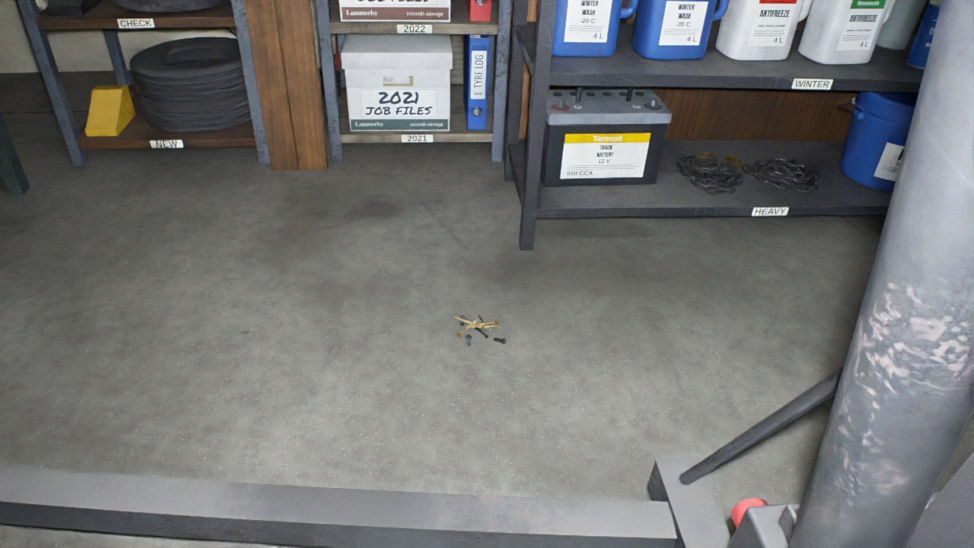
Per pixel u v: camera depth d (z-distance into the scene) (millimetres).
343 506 937
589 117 1678
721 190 1781
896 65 1654
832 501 375
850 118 2142
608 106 1717
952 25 222
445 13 1912
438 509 940
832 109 2118
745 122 2123
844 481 359
